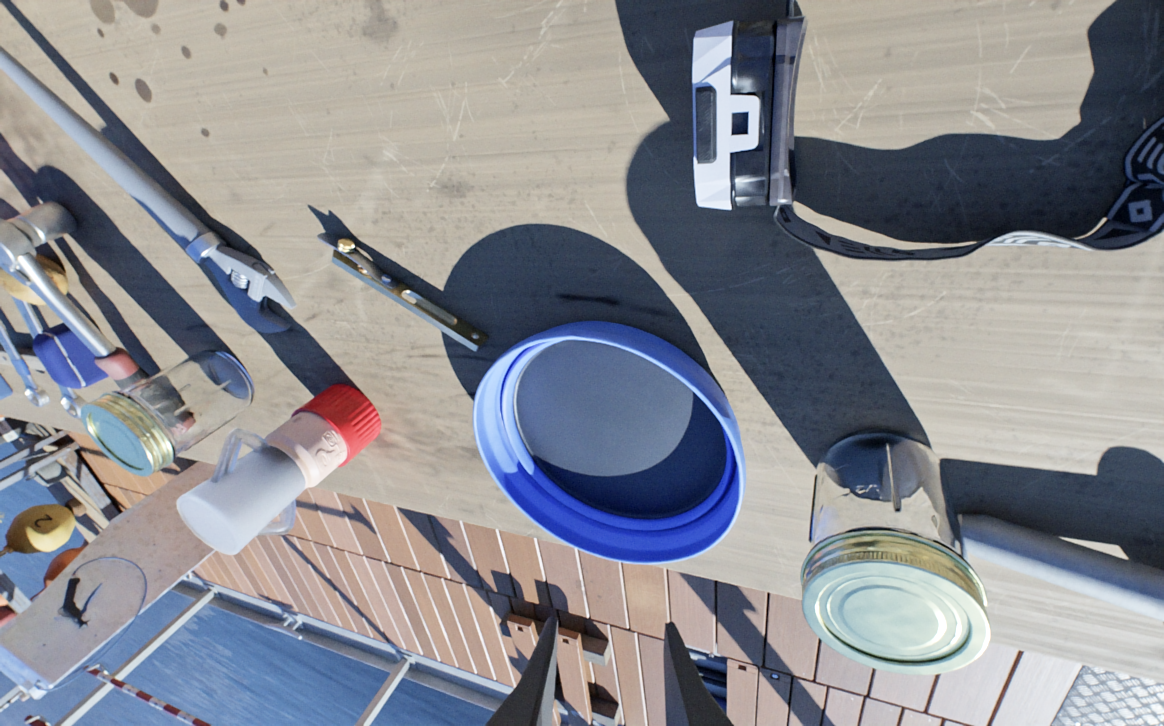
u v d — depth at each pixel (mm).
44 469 2825
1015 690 1390
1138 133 205
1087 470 272
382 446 479
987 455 287
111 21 355
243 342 477
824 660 1592
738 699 1839
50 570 2980
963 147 226
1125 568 268
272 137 354
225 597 3134
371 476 508
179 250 446
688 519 372
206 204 408
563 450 393
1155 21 189
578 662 1922
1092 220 223
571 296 331
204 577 3117
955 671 1431
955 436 288
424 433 448
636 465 373
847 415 304
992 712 1474
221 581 3050
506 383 369
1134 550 283
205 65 345
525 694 134
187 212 403
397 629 2544
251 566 2791
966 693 1455
